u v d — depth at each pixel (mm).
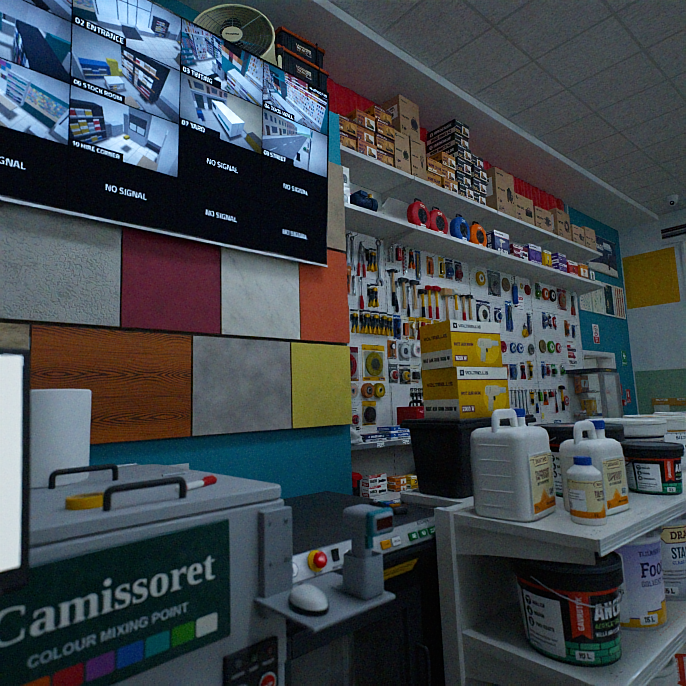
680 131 5403
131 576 865
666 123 5229
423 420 1915
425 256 4662
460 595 1565
